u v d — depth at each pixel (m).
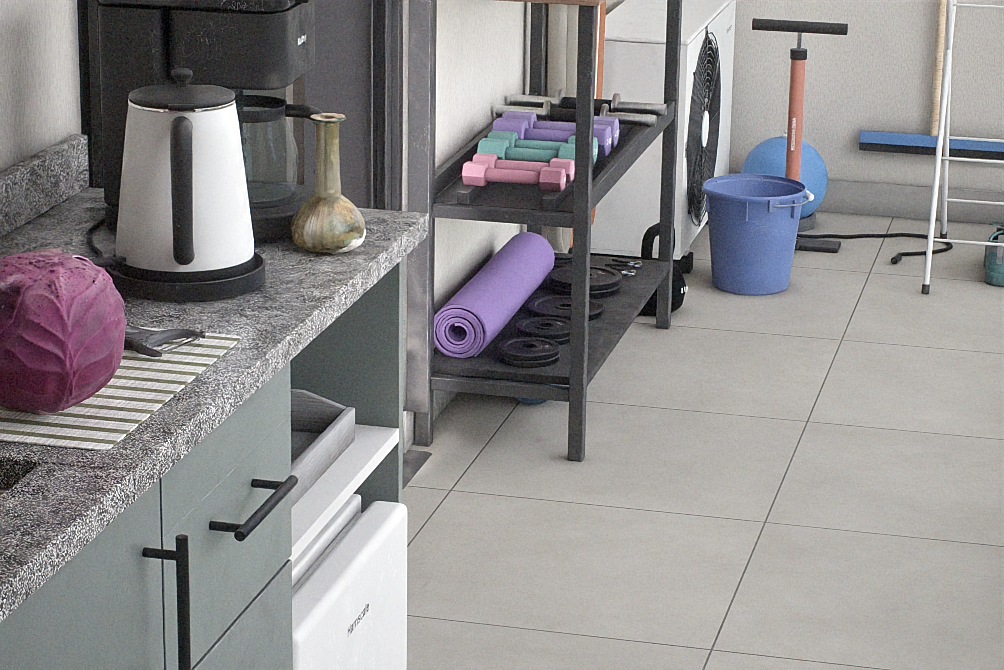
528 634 4.232
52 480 2.303
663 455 5.087
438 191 5.050
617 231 6.294
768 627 4.276
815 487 4.925
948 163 6.900
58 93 3.294
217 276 2.867
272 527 2.773
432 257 5.009
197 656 2.571
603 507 4.803
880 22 6.839
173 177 2.768
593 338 5.281
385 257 3.081
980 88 6.824
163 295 2.849
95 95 3.362
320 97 4.871
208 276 2.862
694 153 6.325
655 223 6.265
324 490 3.097
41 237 3.113
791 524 4.734
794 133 6.551
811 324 5.975
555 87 5.905
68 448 2.385
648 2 6.640
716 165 6.724
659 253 5.870
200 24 3.029
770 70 6.946
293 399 3.266
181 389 2.558
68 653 2.240
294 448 3.213
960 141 6.836
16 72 3.163
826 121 6.948
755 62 6.950
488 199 5.019
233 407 2.583
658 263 5.850
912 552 4.610
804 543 4.644
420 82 4.846
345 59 4.838
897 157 6.929
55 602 2.202
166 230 2.844
